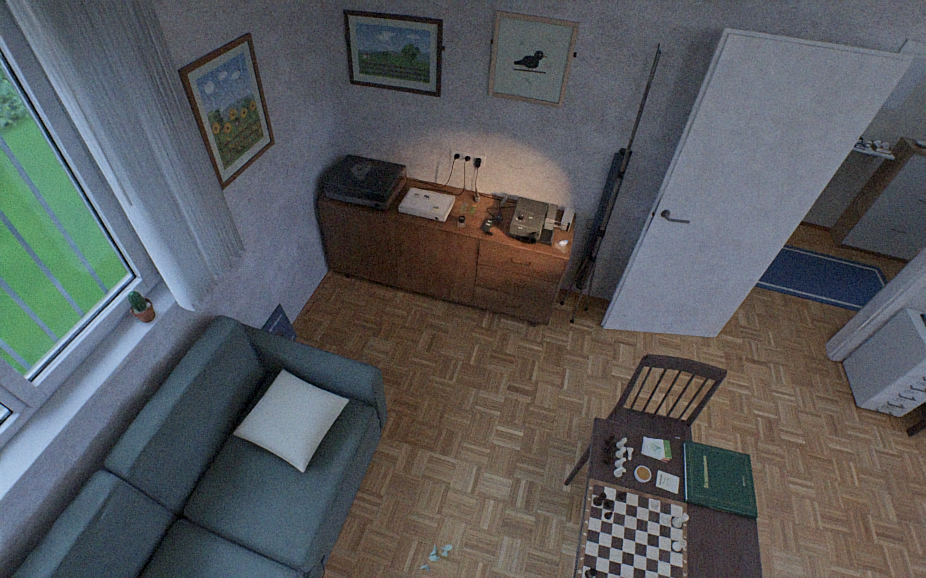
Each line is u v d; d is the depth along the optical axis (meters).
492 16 2.199
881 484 2.349
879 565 2.050
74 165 1.427
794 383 2.843
